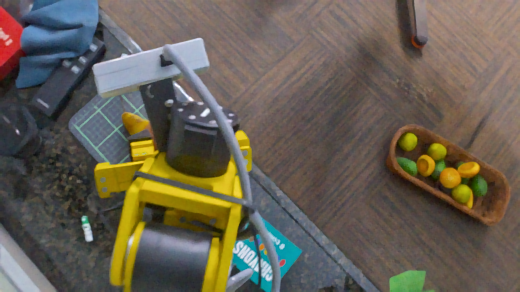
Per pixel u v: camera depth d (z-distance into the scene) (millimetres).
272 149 1646
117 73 359
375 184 1630
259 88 1691
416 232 1598
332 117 1676
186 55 364
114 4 1747
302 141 1655
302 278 780
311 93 1692
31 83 829
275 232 771
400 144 1611
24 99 832
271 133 1658
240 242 766
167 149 379
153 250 311
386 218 1606
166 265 309
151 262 309
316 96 1691
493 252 1589
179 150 363
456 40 1758
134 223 333
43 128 822
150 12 1743
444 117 1689
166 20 1737
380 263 1573
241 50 1720
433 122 1684
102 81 357
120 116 827
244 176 319
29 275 711
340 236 1589
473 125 1686
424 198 1624
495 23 1781
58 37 806
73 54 819
